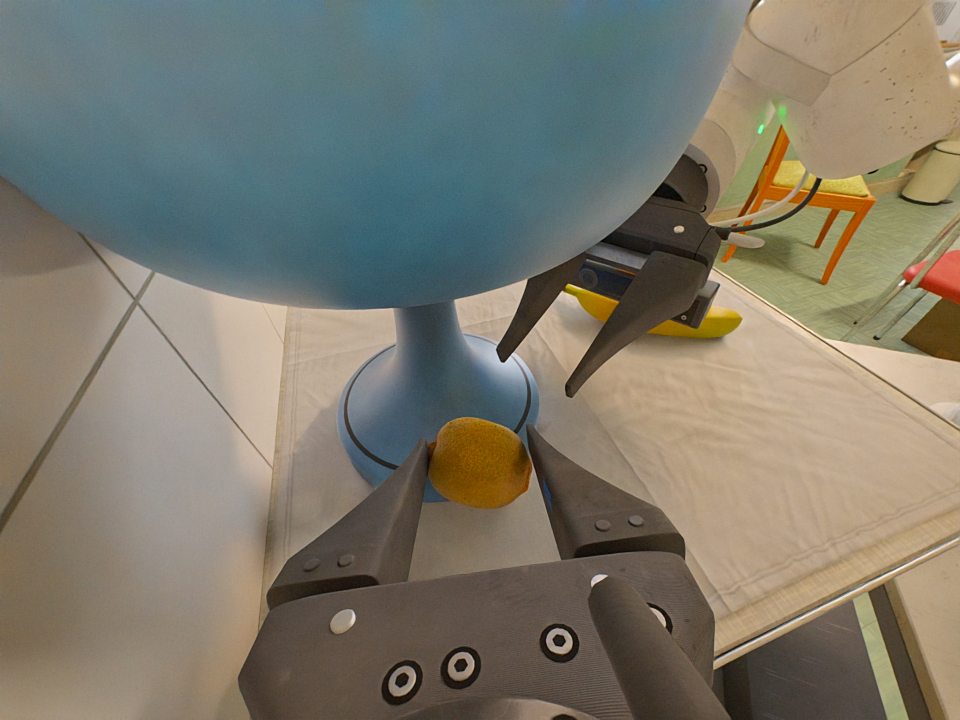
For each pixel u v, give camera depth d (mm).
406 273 88
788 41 222
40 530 107
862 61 214
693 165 246
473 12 54
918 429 293
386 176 67
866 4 200
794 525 241
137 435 153
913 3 201
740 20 89
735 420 302
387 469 241
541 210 84
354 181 66
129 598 131
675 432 294
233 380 250
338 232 74
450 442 193
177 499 167
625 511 119
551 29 59
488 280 103
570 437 293
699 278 215
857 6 201
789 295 1992
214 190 66
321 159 63
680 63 77
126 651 125
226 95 55
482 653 78
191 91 55
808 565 224
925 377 534
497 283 109
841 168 255
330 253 79
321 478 271
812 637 669
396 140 62
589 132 74
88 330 142
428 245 81
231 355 256
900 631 336
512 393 276
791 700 610
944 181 2683
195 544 172
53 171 70
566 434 295
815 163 264
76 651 109
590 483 138
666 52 72
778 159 1867
